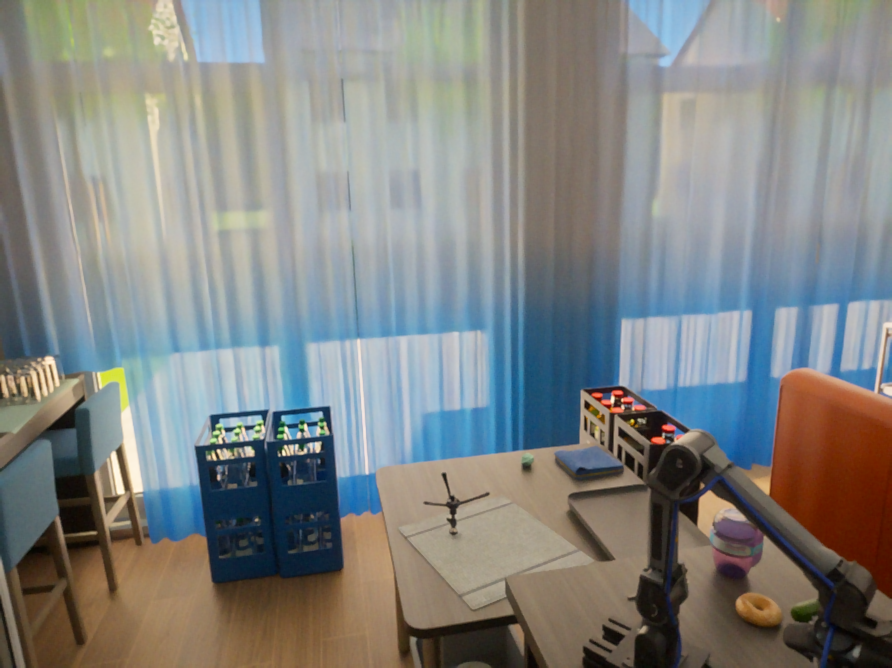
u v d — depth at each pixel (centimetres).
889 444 208.4
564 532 185.9
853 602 85.3
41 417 258.5
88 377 316.7
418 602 156.7
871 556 218.6
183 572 297.6
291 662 239.3
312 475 291.9
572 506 194.8
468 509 200.0
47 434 295.9
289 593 280.0
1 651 198.2
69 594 245.2
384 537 322.3
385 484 218.9
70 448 278.9
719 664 117.1
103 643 252.2
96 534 279.9
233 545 294.2
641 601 108.5
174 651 246.7
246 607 271.4
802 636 98.9
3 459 226.7
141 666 239.4
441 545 180.6
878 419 211.9
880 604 132.0
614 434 252.2
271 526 286.7
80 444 269.0
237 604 273.6
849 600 85.6
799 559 88.2
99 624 263.4
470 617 150.8
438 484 217.8
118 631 258.9
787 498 257.6
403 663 237.2
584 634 125.8
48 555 314.8
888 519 210.8
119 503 299.7
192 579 292.0
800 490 250.3
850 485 225.4
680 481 99.1
